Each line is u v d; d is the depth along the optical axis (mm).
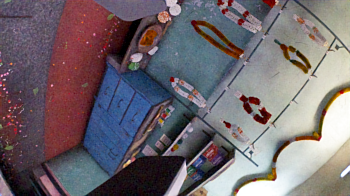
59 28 993
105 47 1588
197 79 1820
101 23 1323
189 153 2082
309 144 1397
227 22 1536
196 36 1711
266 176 1692
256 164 1549
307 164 1434
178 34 1790
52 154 1859
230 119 1757
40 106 1265
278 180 1630
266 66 1472
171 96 1914
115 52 1781
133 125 1737
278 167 1606
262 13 1359
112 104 1808
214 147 1772
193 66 1805
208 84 1779
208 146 1684
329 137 1269
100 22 1305
